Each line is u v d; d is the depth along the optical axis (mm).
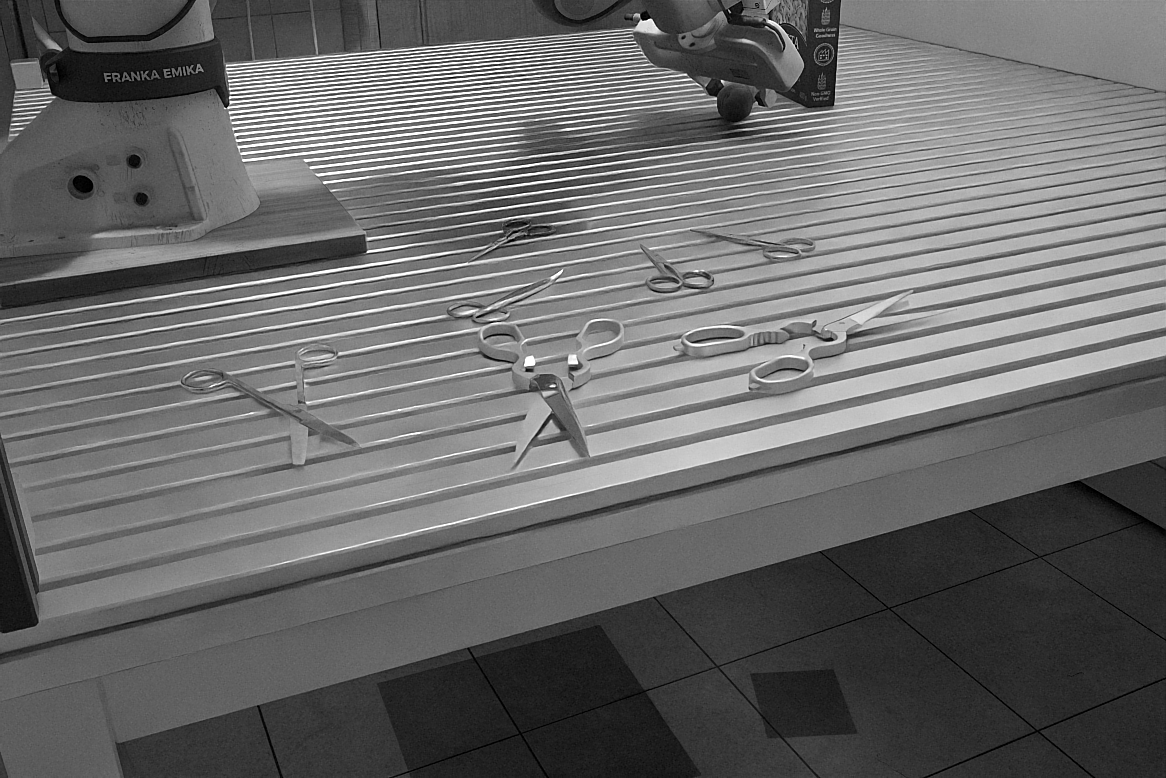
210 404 696
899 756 1474
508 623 601
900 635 1696
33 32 1654
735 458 611
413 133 1325
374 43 2944
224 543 552
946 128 1282
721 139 1256
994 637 1686
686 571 635
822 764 1465
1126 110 1332
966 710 1548
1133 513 1980
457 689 1614
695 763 1473
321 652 564
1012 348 729
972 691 1582
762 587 1814
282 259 909
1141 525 1946
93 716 529
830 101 1392
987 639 1682
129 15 875
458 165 1186
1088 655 1644
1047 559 1863
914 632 1702
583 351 723
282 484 598
